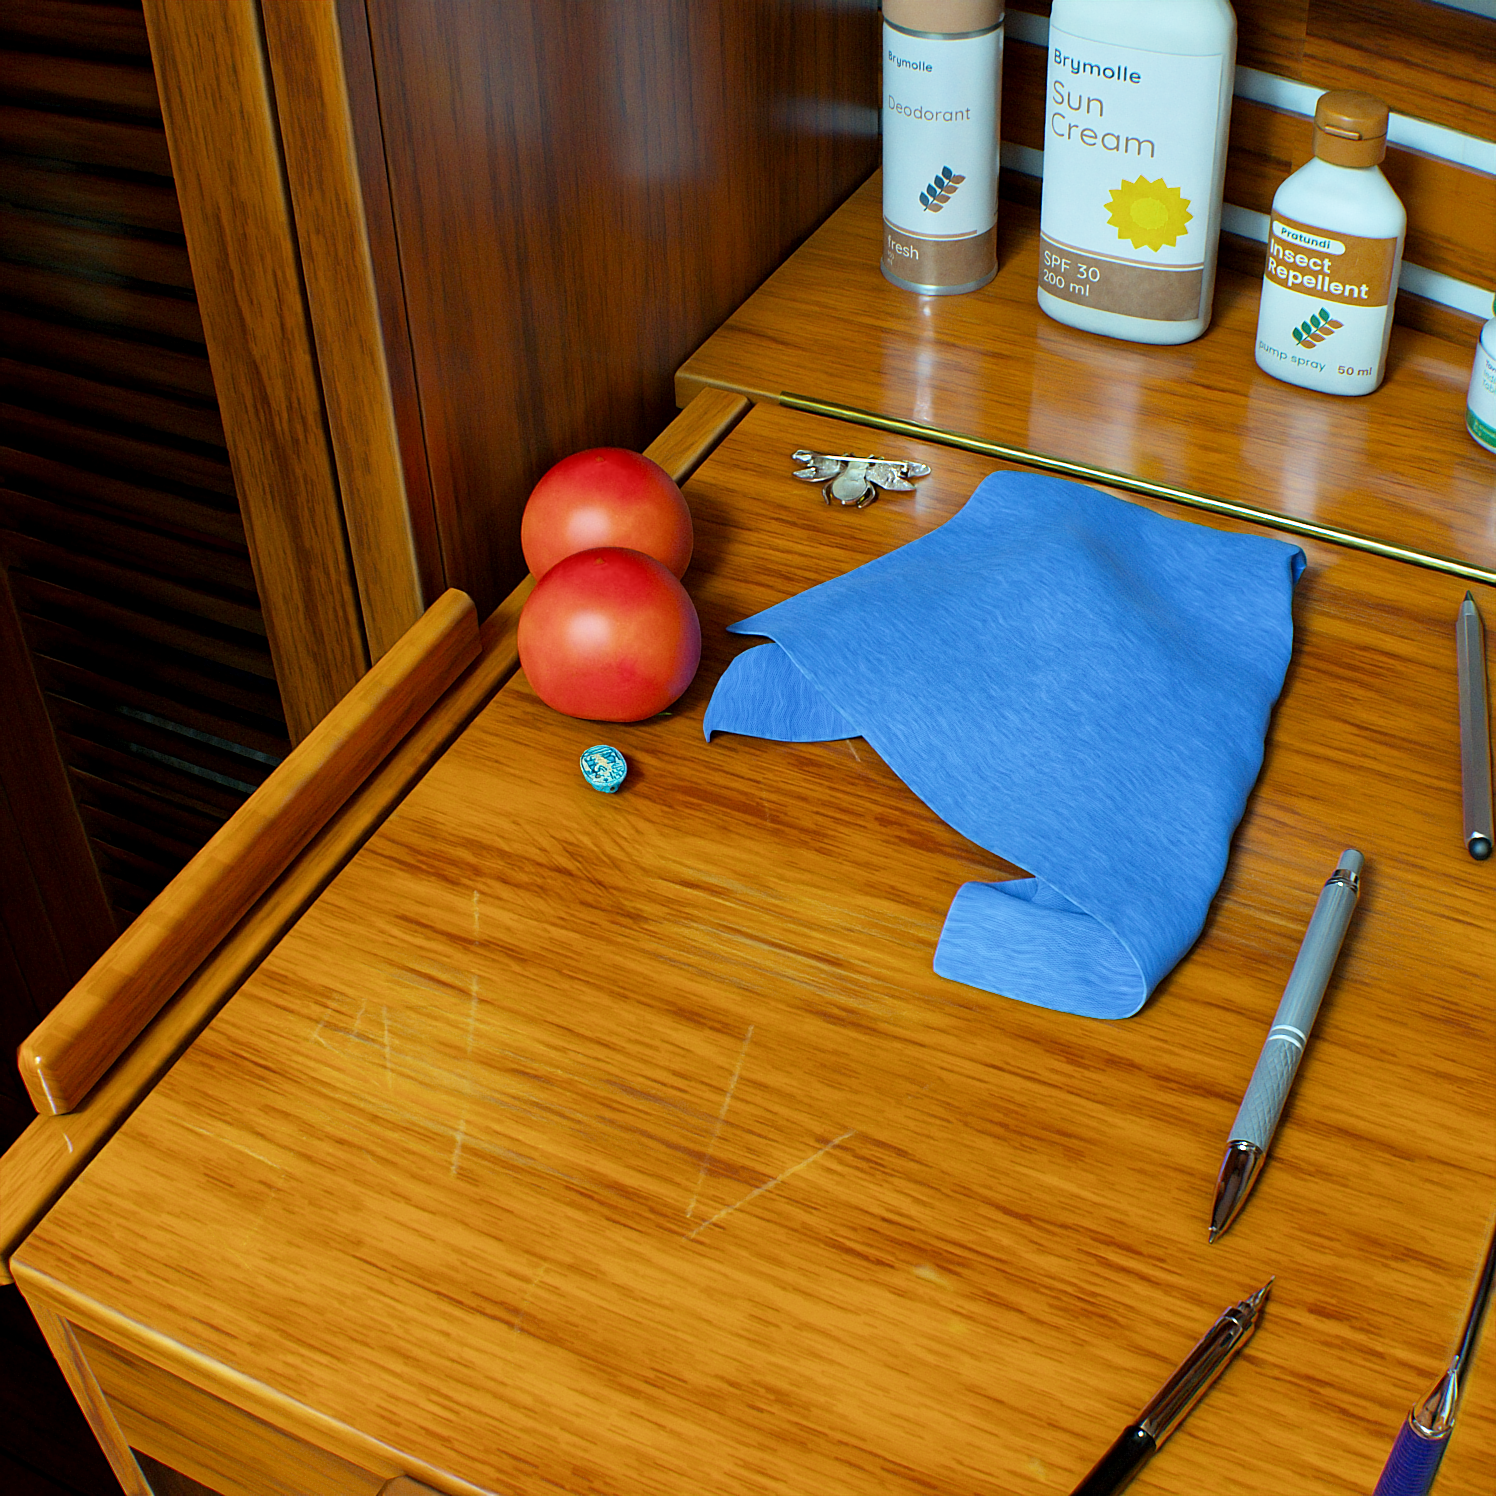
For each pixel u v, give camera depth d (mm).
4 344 743
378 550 703
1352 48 795
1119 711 645
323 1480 544
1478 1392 479
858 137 940
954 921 587
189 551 756
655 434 837
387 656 657
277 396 679
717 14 781
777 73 844
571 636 642
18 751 892
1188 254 807
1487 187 791
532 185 697
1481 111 774
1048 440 788
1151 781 624
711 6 775
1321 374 802
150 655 806
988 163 841
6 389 759
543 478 704
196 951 589
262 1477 566
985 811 631
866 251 903
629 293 783
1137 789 622
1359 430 790
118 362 717
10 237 700
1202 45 749
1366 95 748
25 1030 1063
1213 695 650
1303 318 791
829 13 873
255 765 820
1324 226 763
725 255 849
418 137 627
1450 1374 328
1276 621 679
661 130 768
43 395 749
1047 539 703
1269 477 767
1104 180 797
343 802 641
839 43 891
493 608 757
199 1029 586
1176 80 758
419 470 685
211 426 712
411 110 619
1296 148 838
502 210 684
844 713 658
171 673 812
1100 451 782
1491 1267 527
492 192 675
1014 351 837
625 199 759
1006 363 830
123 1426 596
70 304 710
